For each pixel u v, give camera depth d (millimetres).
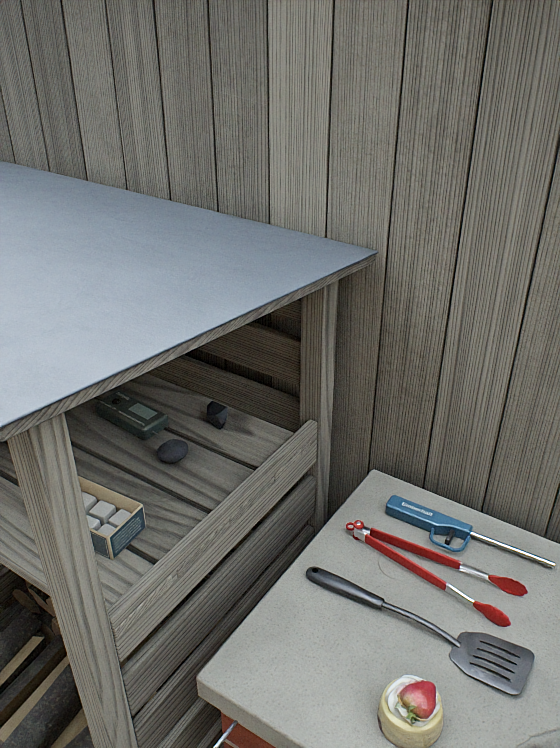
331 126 1000
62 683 1451
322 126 1008
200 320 749
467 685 879
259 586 1201
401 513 1116
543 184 872
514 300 966
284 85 1012
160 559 928
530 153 863
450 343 1057
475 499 1169
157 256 937
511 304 972
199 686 893
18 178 1304
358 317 1132
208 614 1059
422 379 1117
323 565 1047
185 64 1091
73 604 769
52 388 592
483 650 918
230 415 1232
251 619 964
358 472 1297
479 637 933
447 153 923
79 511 728
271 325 1248
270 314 1241
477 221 944
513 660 898
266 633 945
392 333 1108
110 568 938
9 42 1288
